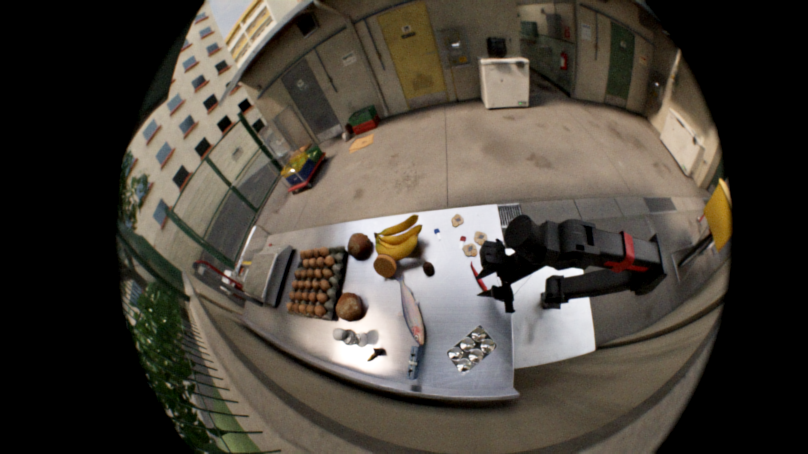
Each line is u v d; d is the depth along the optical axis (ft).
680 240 2.165
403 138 9.375
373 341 1.740
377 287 2.064
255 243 9.058
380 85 9.933
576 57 5.854
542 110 7.972
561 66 7.266
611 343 2.178
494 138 7.412
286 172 8.918
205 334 1.008
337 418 0.703
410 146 8.706
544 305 1.608
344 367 1.640
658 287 2.304
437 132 8.800
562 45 6.349
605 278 0.947
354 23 6.220
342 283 2.220
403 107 11.275
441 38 7.271
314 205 8.556
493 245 1.103
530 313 1.664
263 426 0.465
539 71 11.171
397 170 7.892
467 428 0.763
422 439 0.636
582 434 0.323
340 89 9.953
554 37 6.638
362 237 2.303
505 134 7.401
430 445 0.574
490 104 8.612
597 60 5.190
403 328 1.745
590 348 1.215
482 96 9.249
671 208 2.848
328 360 1.714
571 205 4.773
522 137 7.027
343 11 5.454
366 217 6.883
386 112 11.275
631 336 1.785
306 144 13.613
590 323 1.348
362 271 2.234
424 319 1.743
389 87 10.066
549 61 8.909
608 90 6.445
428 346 1.592
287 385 0.891
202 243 6.031
